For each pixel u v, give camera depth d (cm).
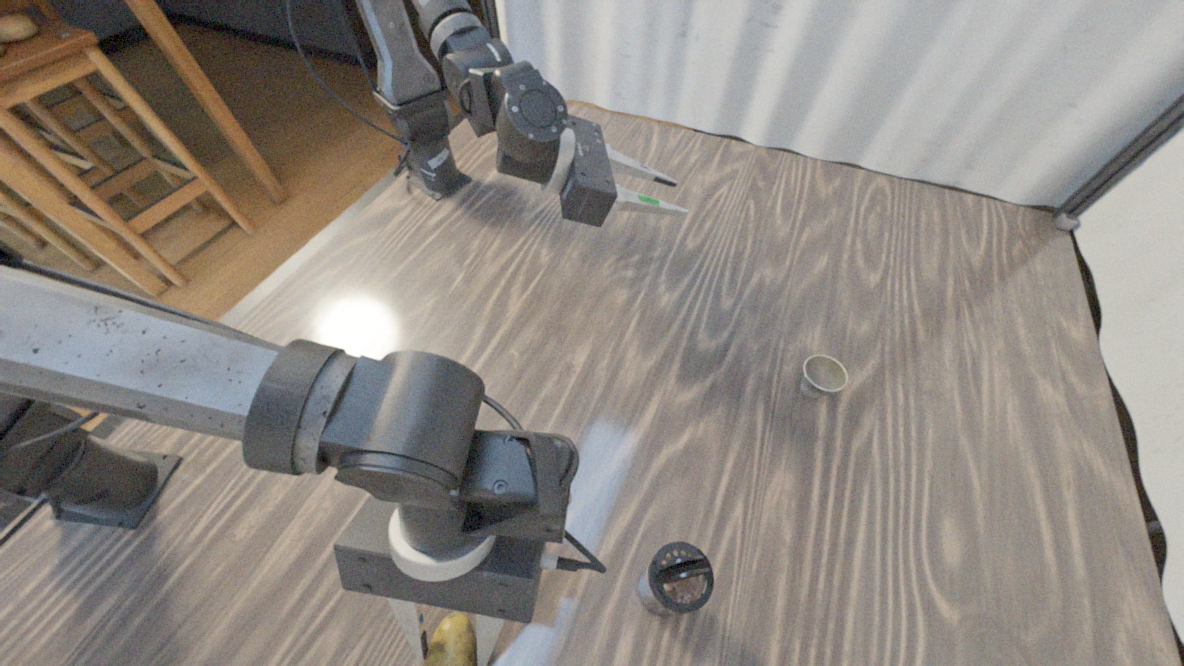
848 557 42.1
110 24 281.8
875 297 60.6
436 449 18.7
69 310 16.8
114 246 151.7
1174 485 43.3
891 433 49.3
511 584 27.8
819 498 45.3
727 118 81.4
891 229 68.4
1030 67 59.2
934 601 40.0
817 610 39.7
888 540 42.9
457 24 41.0
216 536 43.6
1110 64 56.4
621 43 78.8
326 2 243.5
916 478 46.4
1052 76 59.3
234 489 46.3
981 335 56.8
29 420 35.2
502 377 53.8
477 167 78.6
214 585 41.2
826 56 68.0
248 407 17.6
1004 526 43.6
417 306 60.3
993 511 44.4
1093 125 60.9
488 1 80.2
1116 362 52.9
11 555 42.8
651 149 81.4
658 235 68.1
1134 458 61.4
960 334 56.9
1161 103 57.4
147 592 40.9
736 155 80.1
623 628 39.0
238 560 42.4
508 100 37.2
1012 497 45.2
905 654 37.8
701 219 70.1
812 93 72.7
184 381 17.2
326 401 17.8
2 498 34.6
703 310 59.5
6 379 15.5
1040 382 52.8
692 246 66.6
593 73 86.2
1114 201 62.6
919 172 74.7
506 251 66.3
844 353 55.4
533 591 28.0
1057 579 40.9
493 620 32.4
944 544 42.7
